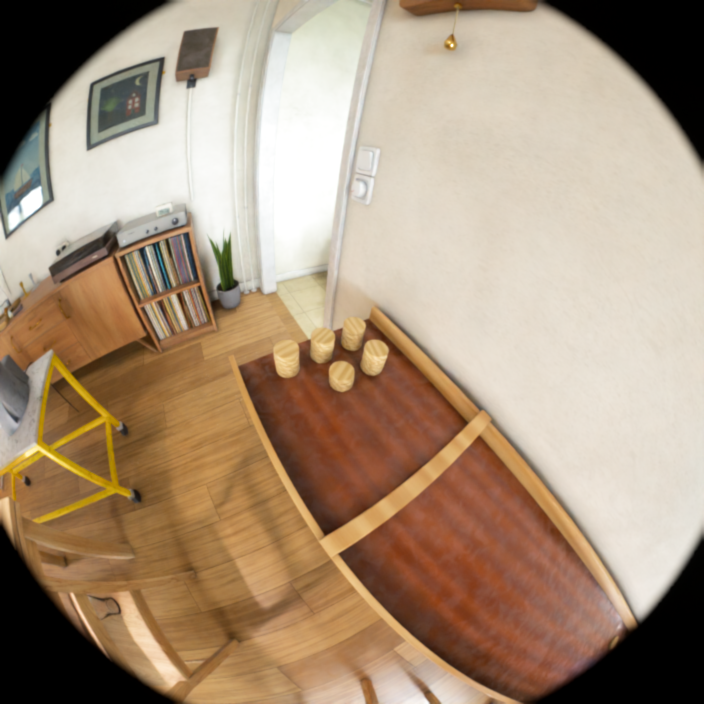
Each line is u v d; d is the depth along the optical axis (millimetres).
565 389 295
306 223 1761
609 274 184
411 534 301
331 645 415
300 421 419
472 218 345
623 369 193
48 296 440
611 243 164
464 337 461
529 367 351
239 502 822
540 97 125
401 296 578
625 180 99
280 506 854
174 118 604
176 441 927
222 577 556
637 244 127
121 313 894
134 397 1002
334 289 833
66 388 811
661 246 90
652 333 139
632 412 181
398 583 240
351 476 363
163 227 843
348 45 666
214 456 937
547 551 252
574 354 269
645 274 130
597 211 163
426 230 439
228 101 722
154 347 1281
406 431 438
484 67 148
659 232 85
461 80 197
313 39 552
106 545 318
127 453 778
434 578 245
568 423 297
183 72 335
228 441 1008
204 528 690
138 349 1235
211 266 1510
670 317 105
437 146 323
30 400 210
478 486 367
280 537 756
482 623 167
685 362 84
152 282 994
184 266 1091
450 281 442
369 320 652
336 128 1245
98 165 452
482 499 349
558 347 293
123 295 850
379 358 476
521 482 371
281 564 671
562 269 249
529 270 298
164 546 554
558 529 283
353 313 798
